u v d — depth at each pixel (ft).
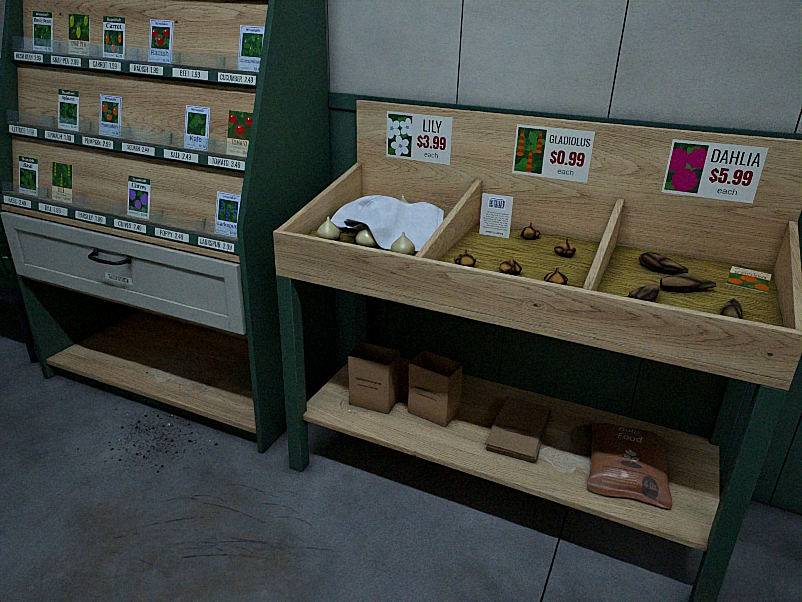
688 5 4.674
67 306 7.562
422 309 6.716
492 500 5.888
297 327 5.512
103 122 6.110
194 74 5.535
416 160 5.921
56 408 7.021
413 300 4.808
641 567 5.254
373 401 5.965
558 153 5.344
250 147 5.279
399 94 5.878
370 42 5.801
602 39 4.992
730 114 4.829
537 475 5.265
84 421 6.822
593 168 5.274
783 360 3.843
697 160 4.923
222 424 6.702
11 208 6.540
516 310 4.469
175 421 6.849
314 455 6.395
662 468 5.199
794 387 5.421
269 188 5.575
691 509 4.971
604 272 4.870
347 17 5.801
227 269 5.544
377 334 7.109
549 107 5.358
